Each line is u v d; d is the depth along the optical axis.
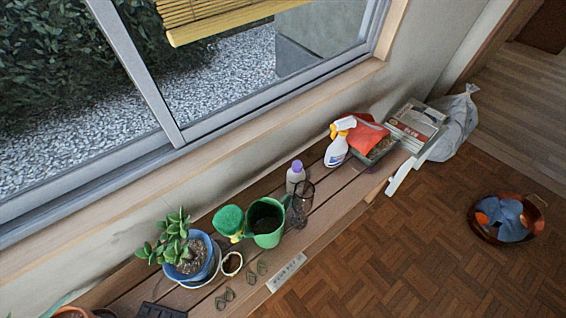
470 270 1.168
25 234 0.486
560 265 1.179
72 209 0.518
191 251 0.572
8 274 0.448
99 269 0.643
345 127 0.704
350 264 1.189
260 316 1.058
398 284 1.132
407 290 1.117
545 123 1.795
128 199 0.544
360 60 0.886
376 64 0.884
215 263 0.651
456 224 1.313
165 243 0.696
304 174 0.716
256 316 1.058
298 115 0.730
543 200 1.399
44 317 0.413
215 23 0.356
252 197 0.787
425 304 1.081
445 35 1.162
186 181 0.597
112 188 0.549
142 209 0.596
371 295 1.105
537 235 1.198
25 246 0.480
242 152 0.712
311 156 0.892
